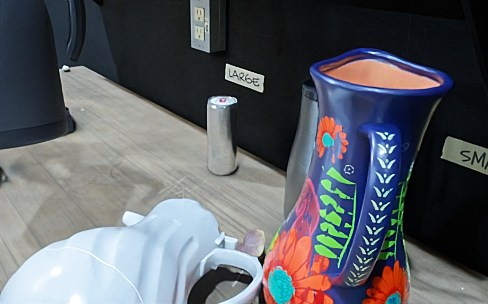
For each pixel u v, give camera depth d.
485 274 0.623
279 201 0.737
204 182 0.788
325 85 0.340
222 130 0.768
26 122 0.443
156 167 0.836
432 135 0.630
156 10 1.127
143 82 1.291
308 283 0.396
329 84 0.334
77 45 0.466
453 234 0.645
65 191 0.741
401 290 0.406
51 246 0.374
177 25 1.070
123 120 1.057
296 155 0.589
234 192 0.759
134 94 1.250
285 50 0.811
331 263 0.387
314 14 0.737
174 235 0.460
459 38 0.566
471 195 0.608
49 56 0.466
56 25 1.750
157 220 0.478
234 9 0.891
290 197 0.613
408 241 0.646
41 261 0.347
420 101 0.318
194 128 1.027
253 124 0.942
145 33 1.204
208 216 0.520
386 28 0.641
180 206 0.515
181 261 0.440
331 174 0.373
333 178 0.372
